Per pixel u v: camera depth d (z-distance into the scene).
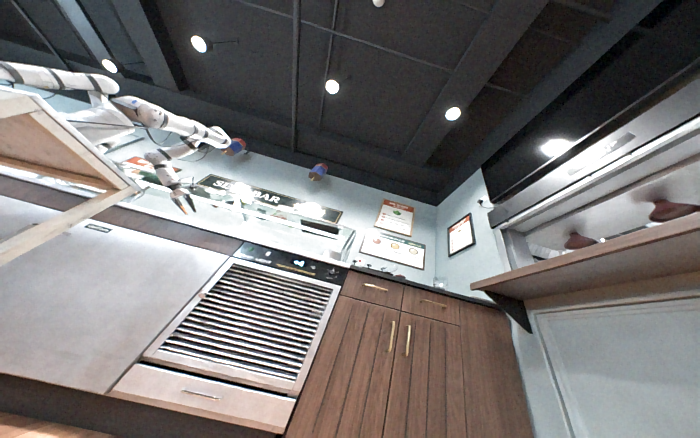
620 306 0.730
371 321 0.924
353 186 2.678
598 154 0.985
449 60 1.880
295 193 2.345
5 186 0.944
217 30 2.056
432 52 1.858
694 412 0.529
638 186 0.951
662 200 0.971
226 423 0.673
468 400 0.811
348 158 2.795
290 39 1.994
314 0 1.735
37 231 0.480
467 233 1.827
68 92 2.599
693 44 0.821
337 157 2.820
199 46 1.799
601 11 1.479
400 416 0.731
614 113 0.995
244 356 0.750
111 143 1.116
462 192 2.292
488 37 1.594
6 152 0.603
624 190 0.995
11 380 0.630
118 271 0.819
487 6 1.569
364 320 0.920
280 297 0.992
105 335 0.688
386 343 0.879
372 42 1.886
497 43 1.611
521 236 1.396
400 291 1.057
